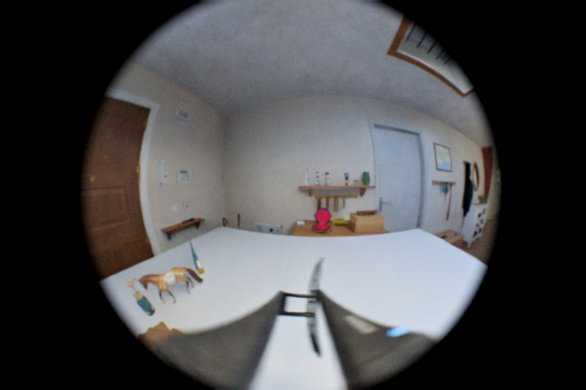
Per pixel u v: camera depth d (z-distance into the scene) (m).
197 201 1.071
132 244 0.275
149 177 0.498
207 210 1.219
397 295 0.180
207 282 0.300
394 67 0.365
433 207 0.839
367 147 1.067
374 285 0.269
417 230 0.538
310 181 1.253
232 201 1.514
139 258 0.300
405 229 1.051
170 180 0.723
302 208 1.298
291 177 1.296
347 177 1.078
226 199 1.538
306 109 1.179
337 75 0.733
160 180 0.585
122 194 0.246
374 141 1.027
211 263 0.427
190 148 0.925
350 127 1.088
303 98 1.168
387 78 0.540
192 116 0.843
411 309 0.099
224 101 1.063
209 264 0.416
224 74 0.635
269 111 1.283
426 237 0.406
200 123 0.986
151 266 0.226
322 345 0.109
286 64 0.646
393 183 1.072
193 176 1.010
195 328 0.098
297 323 0.187
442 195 0.764
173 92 0.490
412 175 0.979
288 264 0.486
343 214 1.199
